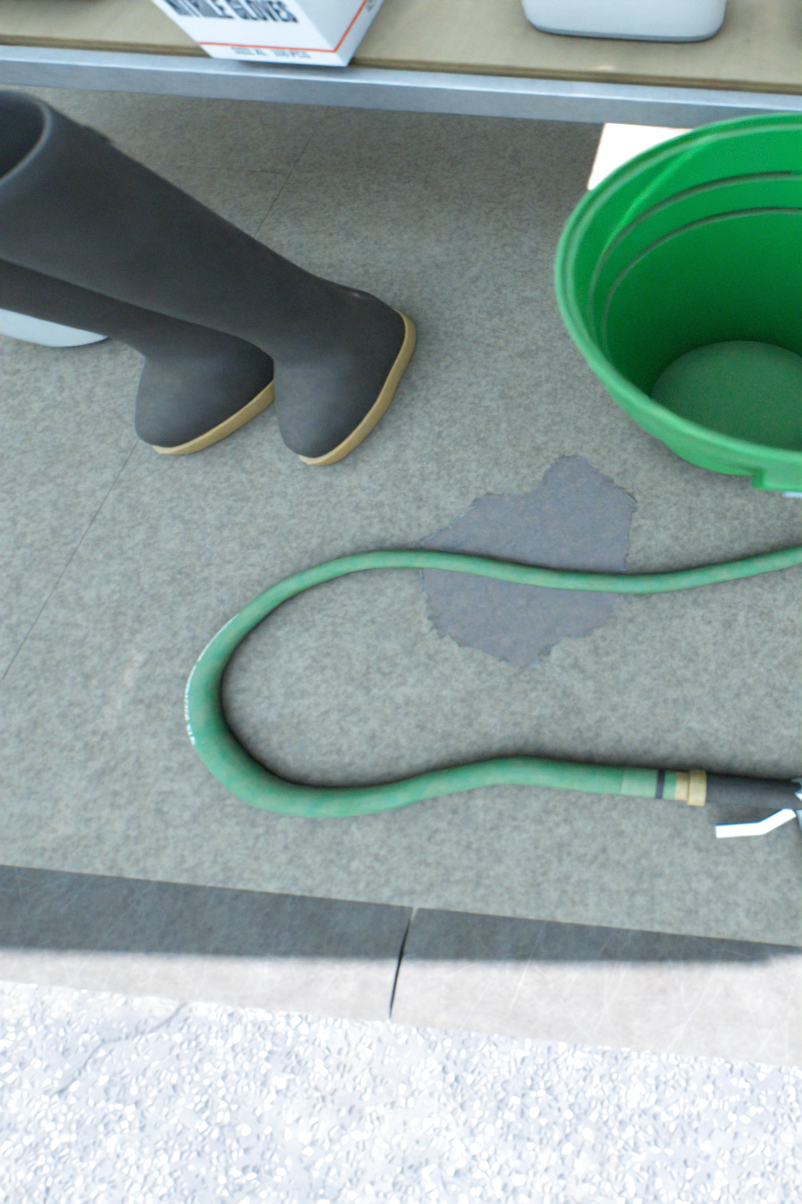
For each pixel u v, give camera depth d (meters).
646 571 0.525
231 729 0.471
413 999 0.403
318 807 0.429
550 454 0.571
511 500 0.551
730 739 0.470
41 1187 0.368
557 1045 0.397
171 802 0.450
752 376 0.605
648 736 0.471
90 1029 0.399
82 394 0.594
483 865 0.435
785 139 0.291
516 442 0.576
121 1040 0.397
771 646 0.500
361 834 0.442
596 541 0.536
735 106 0.392
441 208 0.702
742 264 0.433
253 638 0.499
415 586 0.518
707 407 0.590
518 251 0.675
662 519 0.545
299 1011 0.403
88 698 0.479
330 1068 0.392
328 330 0.485
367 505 0.549
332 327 0.488
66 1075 0.389
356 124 0.760
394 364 0.587
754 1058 0.395
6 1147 0.375
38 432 0.577
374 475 0.561
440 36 0.400
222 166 0.727
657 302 0.430
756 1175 0.373
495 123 0.763
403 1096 0.386
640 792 0.431
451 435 0.579
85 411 0.586
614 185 0.267
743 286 0.475
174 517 0.542
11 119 0.290
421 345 0.622
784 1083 0.391
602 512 0.547
